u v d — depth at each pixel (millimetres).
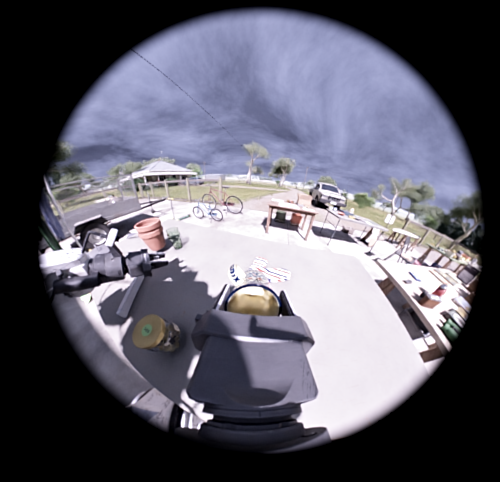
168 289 287
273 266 481
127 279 253
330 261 537
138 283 251
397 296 819
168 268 368
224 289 124
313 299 330
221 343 50
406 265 476
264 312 141
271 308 136
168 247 489
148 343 86
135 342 76
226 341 52
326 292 355
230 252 539
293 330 66
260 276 168
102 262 112
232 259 493
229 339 54
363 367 109
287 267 481
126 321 141
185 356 138
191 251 498
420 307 184
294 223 2864
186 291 301
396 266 478
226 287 129
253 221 2858
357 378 92
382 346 136
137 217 2330
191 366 123
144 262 204
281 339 58
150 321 119
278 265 489
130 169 13778
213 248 549
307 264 508
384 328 182
